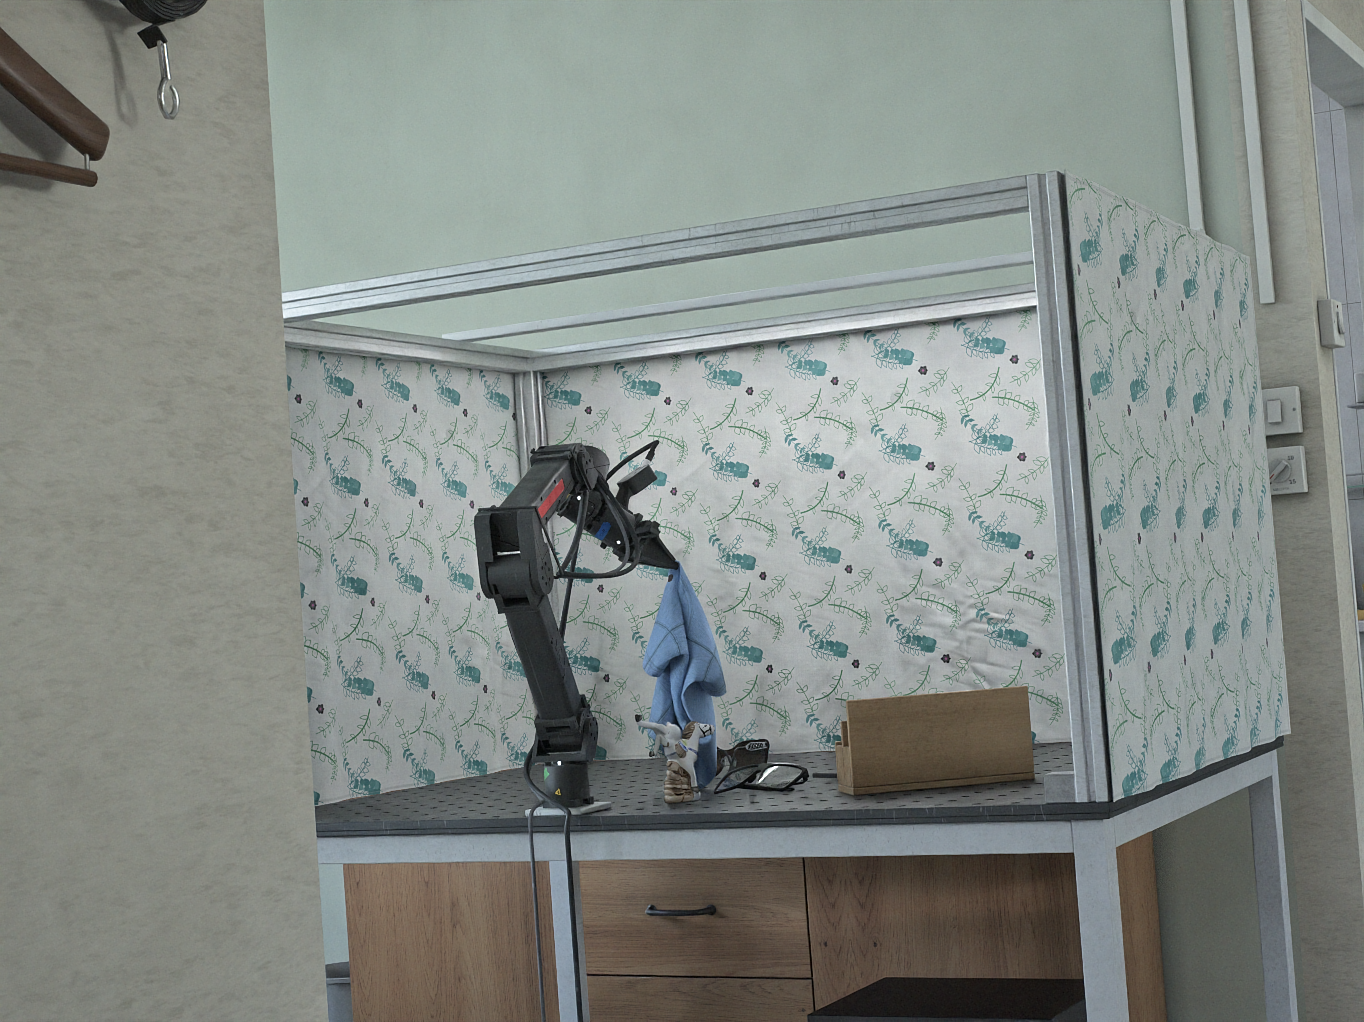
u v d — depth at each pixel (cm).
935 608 388.7
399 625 382.5
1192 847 422.4
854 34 457.0
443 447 400.5
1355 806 408.2
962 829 280.7
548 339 491.4
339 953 517.2
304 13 524.1
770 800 307.8
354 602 372.2
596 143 486.0
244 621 169.2
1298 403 411.7
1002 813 277.3
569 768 309.1
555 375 424.0
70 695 152.4
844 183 457.8
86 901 152.1
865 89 455.7
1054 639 379.3
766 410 403.8
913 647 390.9
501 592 299.6
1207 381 329.6
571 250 306.0
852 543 395.8
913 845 283.7
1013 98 440.6
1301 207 413.6
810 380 400.5
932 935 399.0
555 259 307.2
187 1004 160.0
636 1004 427.7
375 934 457.0
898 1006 316.8
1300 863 412.7
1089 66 433.2
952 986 329.6
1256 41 417.8
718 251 295.9
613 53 484.1
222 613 167.1
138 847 157.0
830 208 288.7
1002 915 392.8
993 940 393.5
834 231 288.4
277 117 527.7
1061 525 274.3
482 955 444.5
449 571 398.7
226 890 164.8
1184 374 319.7
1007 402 383.1
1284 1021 355.2
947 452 388.3
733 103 470.1
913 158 450.6
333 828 322.8
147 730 158.8
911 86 450.9
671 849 299.3
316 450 365.6
